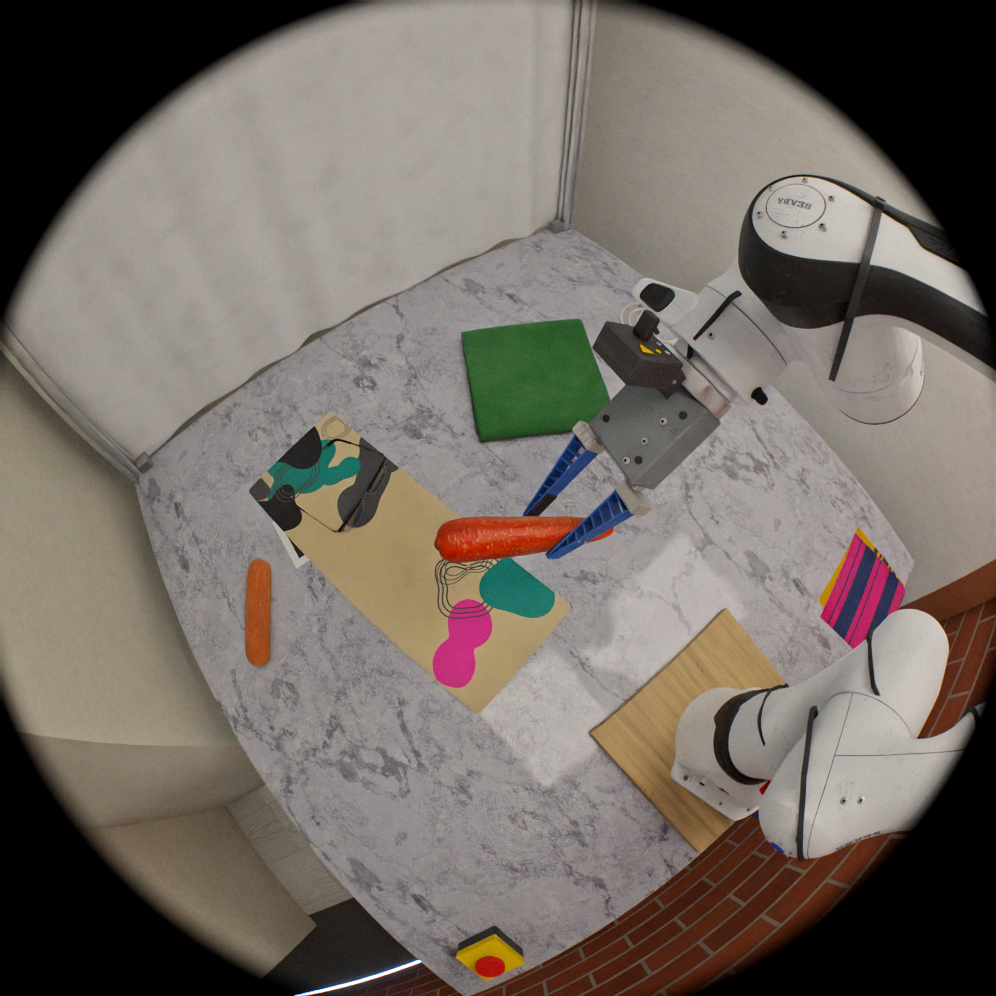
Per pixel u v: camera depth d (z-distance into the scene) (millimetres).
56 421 606
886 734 227
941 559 736
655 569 707
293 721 612
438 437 798
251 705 618
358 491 756
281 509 743
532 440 796
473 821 560
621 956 618
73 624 439
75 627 441
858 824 199
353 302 901
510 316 913
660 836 540
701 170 780
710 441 798
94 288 468
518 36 518
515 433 781
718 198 802
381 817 559
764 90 490
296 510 743
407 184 727
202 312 666
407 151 662
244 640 659
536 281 959
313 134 530
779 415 827
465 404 825
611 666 650
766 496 755
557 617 676
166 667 645
